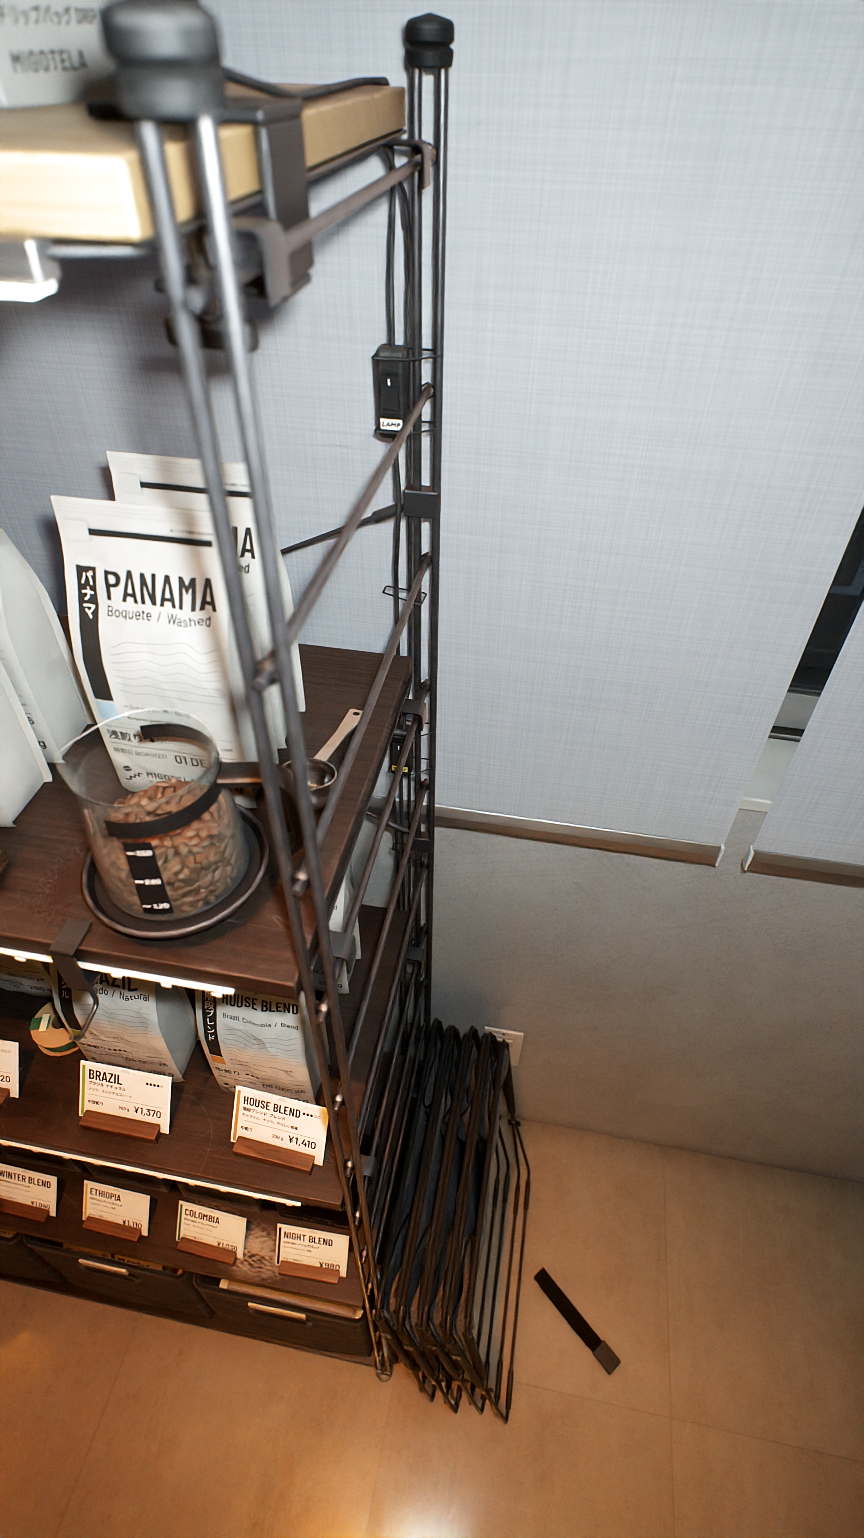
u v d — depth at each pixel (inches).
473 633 29.24
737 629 27.14
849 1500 47.46
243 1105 29.88
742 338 21.18
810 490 23.55
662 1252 56.96
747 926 42.12
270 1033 27.78
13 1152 43.29
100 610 18.89
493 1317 53.64
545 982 49.42
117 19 6.68
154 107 7.05
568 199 19.81
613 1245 57.24
